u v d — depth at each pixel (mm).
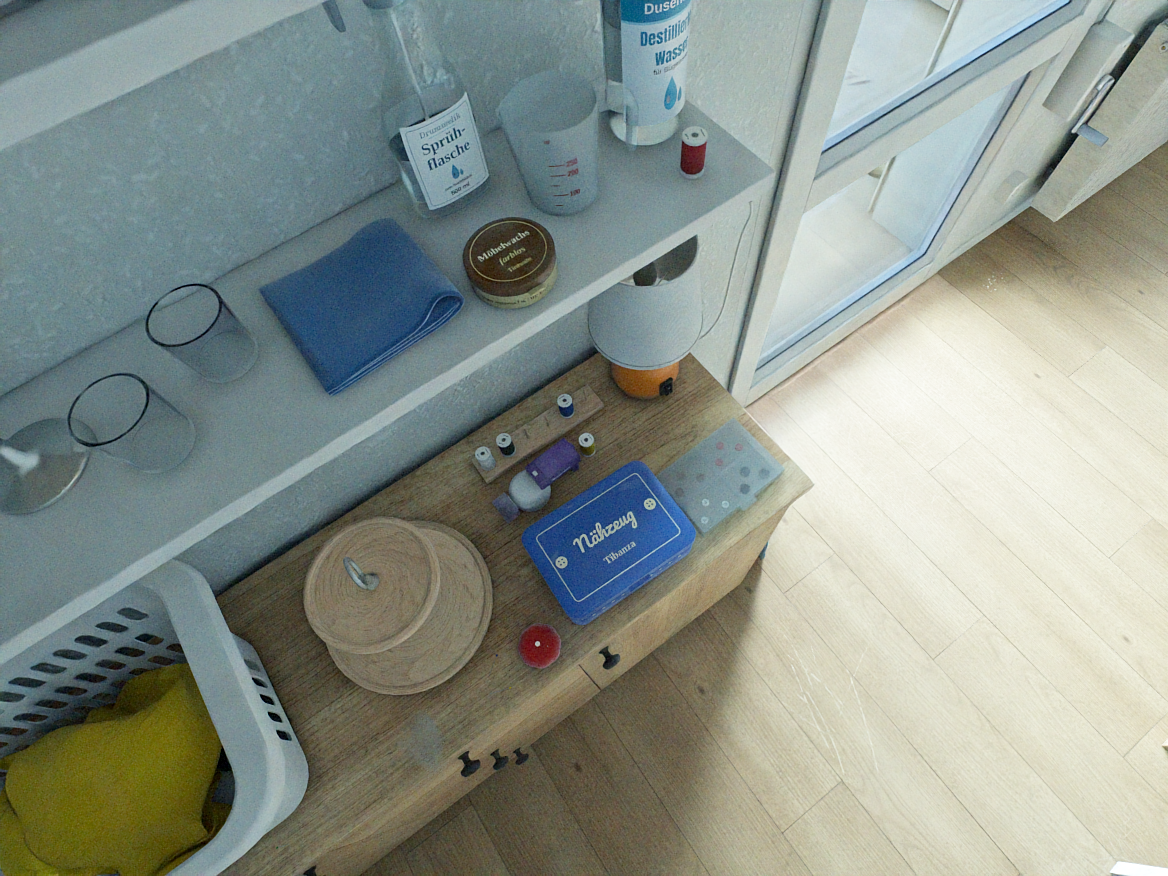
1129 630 1623
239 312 600
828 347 2001
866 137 1184
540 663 893
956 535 1759
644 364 928
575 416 1078
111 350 591
